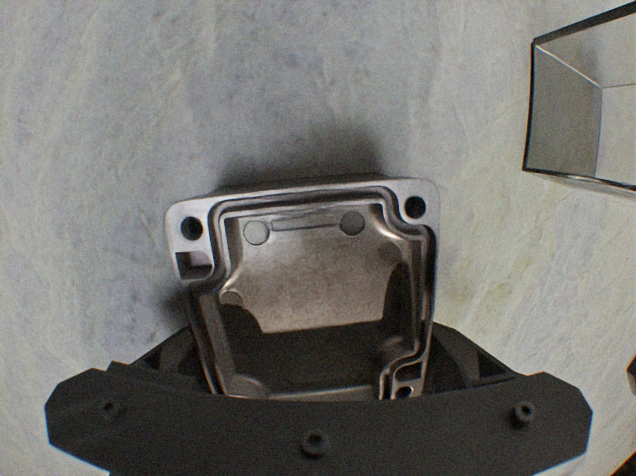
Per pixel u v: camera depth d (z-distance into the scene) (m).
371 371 0.105
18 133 0.104
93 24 0.095
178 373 0.056
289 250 0.091
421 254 0.085
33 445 0.171
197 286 0.086
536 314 0.157
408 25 0.109
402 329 0.101
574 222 0.142
